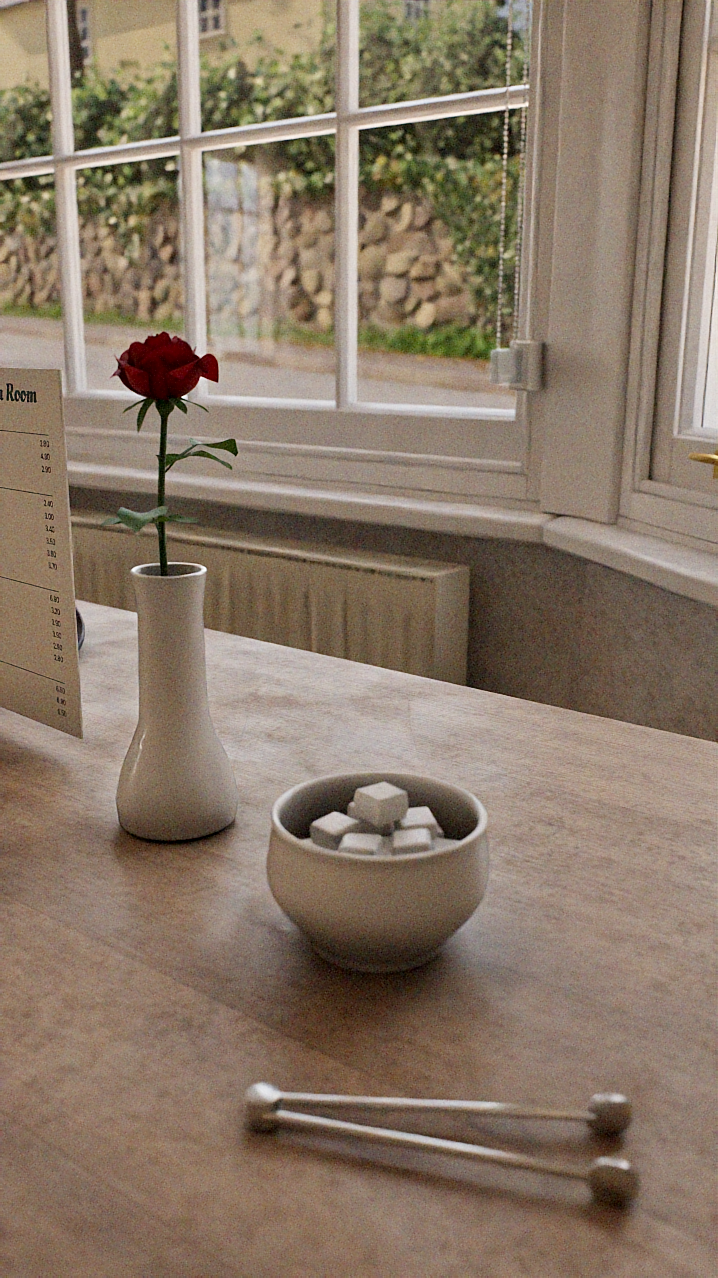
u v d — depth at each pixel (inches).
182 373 19.86
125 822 21.49
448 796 18.36
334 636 56.56
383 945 16.17
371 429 60.20
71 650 24.95
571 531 47.89
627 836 21.71
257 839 21.47
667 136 43.89
